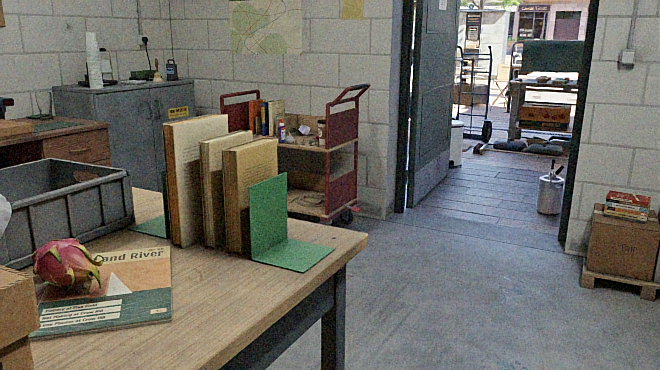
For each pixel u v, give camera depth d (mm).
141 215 1183
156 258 943
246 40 3839
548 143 6262
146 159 3572
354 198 3519
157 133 3627
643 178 2842
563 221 3271
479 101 9609
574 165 3164
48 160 1187
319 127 3161
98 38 3590
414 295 2618
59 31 3334
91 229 1036
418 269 2906
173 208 999
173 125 937
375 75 3433
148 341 703
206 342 701
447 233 3433
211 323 747
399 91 3577
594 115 2881
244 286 856
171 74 3737
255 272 907
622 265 2623
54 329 716
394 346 2190
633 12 2667
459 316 2426
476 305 2526
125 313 759
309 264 932
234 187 950
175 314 770
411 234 3411
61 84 3397
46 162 1183
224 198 956
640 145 2811
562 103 8503
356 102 3350
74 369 643
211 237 1003
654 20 2650
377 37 3364
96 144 2985
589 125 2904
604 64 2800
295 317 937
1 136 2502
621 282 2772
